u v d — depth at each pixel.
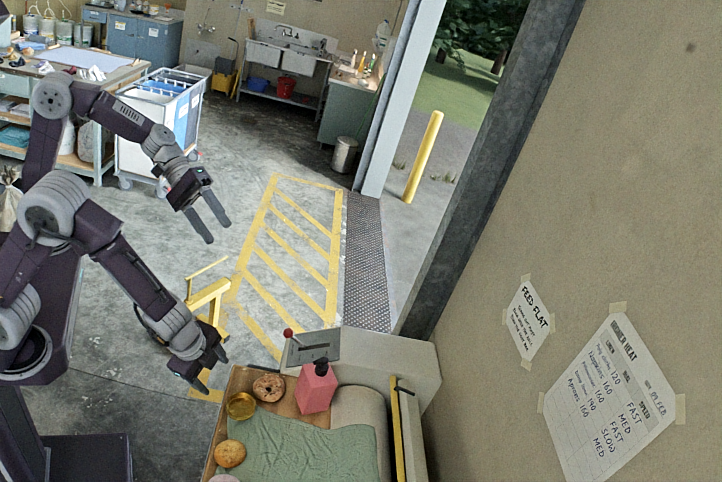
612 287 0.758
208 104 5.543
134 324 2.285
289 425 1.077
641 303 0.676
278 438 1.036
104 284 2.454
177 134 3.421
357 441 1.051
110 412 1.806
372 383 1.243
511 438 0.946
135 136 0.920
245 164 4.351
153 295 0.649
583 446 0.713
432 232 4.250
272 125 5.511
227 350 2.346
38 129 0.822
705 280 0.556
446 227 1.447
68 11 5.671
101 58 3.363
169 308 0.671
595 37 0.966
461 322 1.390
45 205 0.524
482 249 1.367
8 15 0.572
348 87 4.863
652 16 0.765
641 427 0.598
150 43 5.448
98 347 2.077
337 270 3.281
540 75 1.181
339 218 3.960
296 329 2.641
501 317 1.146
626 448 0.614
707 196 0.582
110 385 1.923
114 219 0.611
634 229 0.734
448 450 1.237
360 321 2.869
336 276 3.215
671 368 0.577
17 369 0.683
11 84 2.789
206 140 4.580
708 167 0.588
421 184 5.228
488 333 1.194
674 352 0.580
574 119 1.003
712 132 0.588
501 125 1.259
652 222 0.692
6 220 1.669
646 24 0.783
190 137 3.816
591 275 0.826
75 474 1.315
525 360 0.978
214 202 0.941
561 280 0.923
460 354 1.337
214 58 6.167
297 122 5.873
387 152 4.289
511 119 1.249
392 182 5.024
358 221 4.012
